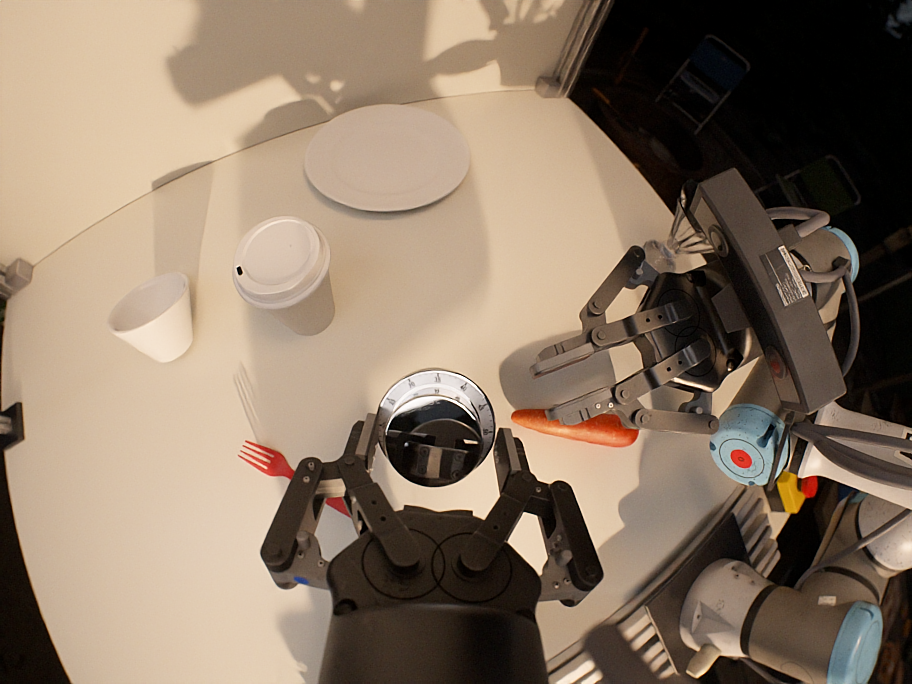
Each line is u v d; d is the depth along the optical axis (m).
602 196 0.519
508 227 0.457
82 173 0.276
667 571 0.316
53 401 0.258
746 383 0.203
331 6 0.303
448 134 0.483
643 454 0.376
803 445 0.140
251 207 0.406
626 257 0.193
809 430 0.128
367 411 0.345
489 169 0.493
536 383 0.386
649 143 1.770
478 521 0.131
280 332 0.357
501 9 0.403
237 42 0.283
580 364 0.403
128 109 0.260
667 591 0.275
